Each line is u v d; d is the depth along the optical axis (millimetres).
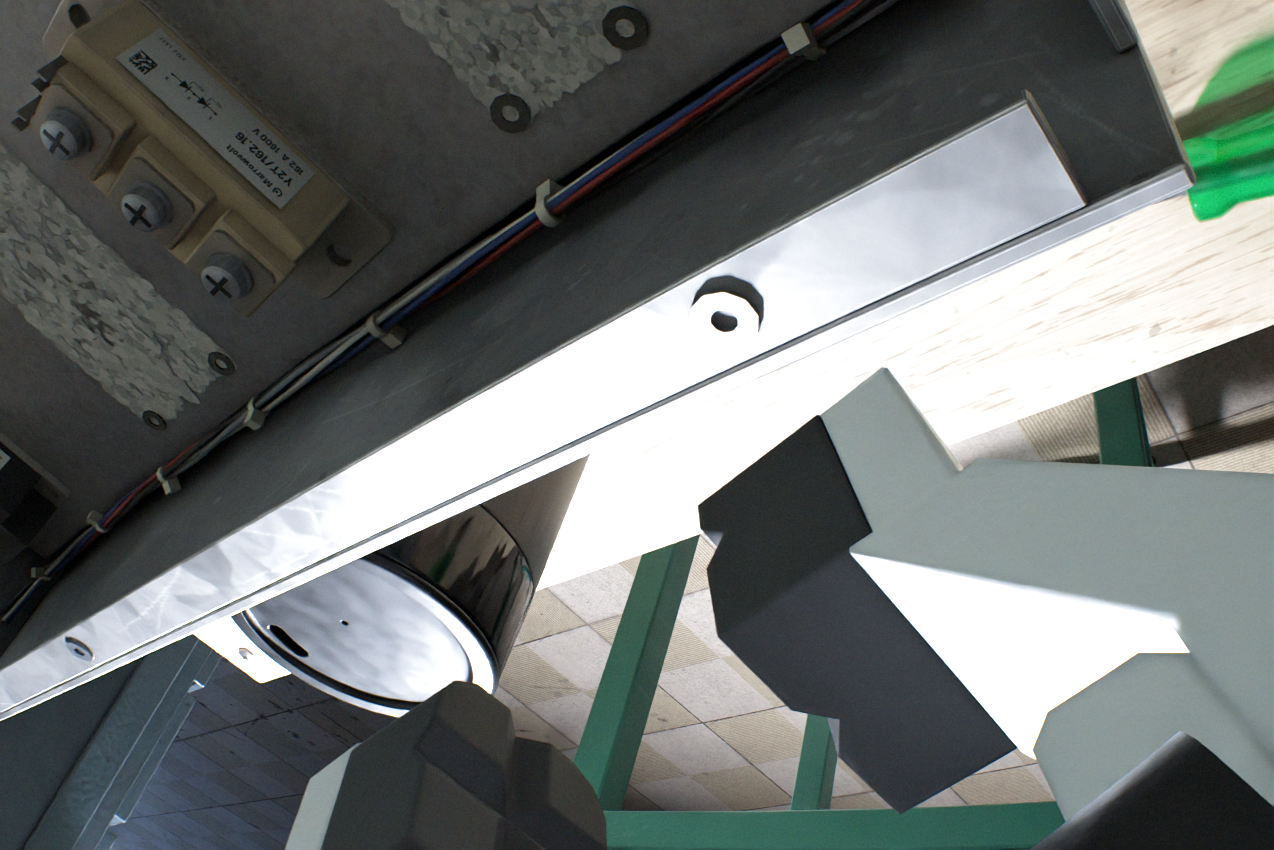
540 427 132
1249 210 245
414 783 60
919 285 102
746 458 360
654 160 190
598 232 196
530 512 293
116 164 203
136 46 191
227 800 2747
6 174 246
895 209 97
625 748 669
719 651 1549
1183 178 86
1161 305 273
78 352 293
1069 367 297
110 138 191
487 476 142
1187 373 985
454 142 208
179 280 259
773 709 1632
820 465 55
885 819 529
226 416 296
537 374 125
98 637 221
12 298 282
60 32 206
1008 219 94
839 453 55
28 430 333
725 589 53
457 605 259
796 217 101
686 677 1625
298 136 216
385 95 204
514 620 283
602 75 189
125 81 187
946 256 99
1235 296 264
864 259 102
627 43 182
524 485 292
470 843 60
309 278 243
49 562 404
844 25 162
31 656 244
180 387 291
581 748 669
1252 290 261
